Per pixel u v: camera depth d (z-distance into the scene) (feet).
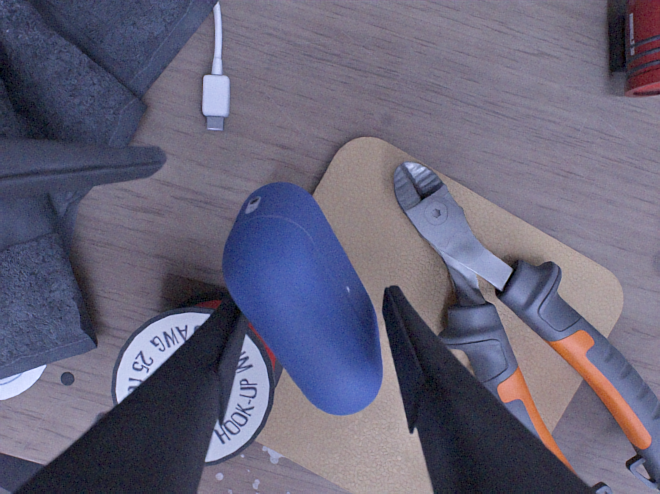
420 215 0.654
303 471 0.709
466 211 0.690
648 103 0.699
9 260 0.616
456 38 0.689
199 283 0.695
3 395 0.690
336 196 0.685
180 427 0.221
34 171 0.240
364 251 0.689
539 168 0.699
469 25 0.689
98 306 0.693
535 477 0.202
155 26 0.663
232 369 0.312
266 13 0.682
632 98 0.698
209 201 0.690
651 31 0.601
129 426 0.214
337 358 0.329
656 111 0.700
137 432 0.210
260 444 0.706
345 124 0.690
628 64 0.639
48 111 0.654
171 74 0.682
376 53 0.687
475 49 0.690
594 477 0.720
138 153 0.285
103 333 0.694
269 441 0.697
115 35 0.662
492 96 0.694
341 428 0.699
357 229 0.688
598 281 0.699
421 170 0.664
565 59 0.694
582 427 0.716
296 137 0.689
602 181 0.702
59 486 0.178
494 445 0.220
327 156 0.692
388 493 0.704
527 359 0.701
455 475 0.219
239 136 0.688
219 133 0.687
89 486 0.179
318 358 0.324
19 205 0.599
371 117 0.691
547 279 0.623
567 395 0.705
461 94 0.692
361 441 0.700
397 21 0.686
